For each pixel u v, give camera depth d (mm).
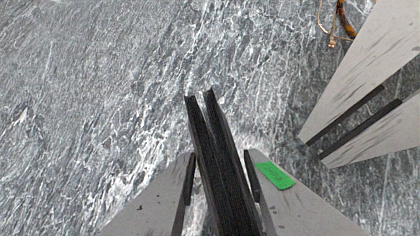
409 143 71
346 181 163
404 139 71
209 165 94
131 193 180
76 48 246
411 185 157
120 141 198
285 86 197
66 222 178
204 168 93
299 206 67
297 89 195
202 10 243
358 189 160
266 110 191
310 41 211
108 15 259
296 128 182
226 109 196
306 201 69
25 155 205
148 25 245
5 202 190
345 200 159
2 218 186
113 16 257
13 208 188
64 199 185
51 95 226
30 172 198
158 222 65
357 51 76
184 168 96
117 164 190
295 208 66
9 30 271
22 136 213
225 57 217
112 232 63
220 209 88
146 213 70
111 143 198
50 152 203
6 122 221
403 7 67
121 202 178
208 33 230
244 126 189
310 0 230
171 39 234
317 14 222
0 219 185
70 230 175
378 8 71
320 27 204
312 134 89
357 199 158
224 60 216
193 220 166
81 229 174
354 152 81
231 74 209
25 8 283
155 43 234
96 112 212
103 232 63
